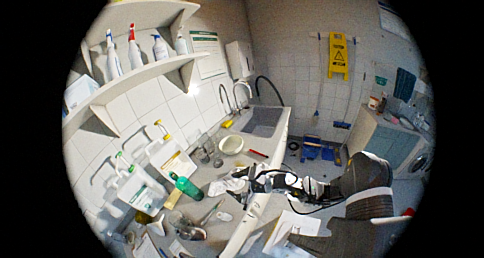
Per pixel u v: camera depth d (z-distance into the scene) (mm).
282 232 430
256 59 1317
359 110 909
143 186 247
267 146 622
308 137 1524
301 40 878
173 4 154
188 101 607
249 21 967
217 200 376
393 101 449
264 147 620
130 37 117
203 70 651
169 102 487
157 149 355
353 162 135
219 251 180
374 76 551
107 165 153
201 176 499
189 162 497
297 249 294
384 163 74
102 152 137
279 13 749
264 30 990
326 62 883
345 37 541
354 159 135
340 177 186
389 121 424
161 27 268
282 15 754
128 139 282
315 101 1257
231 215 314
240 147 583
